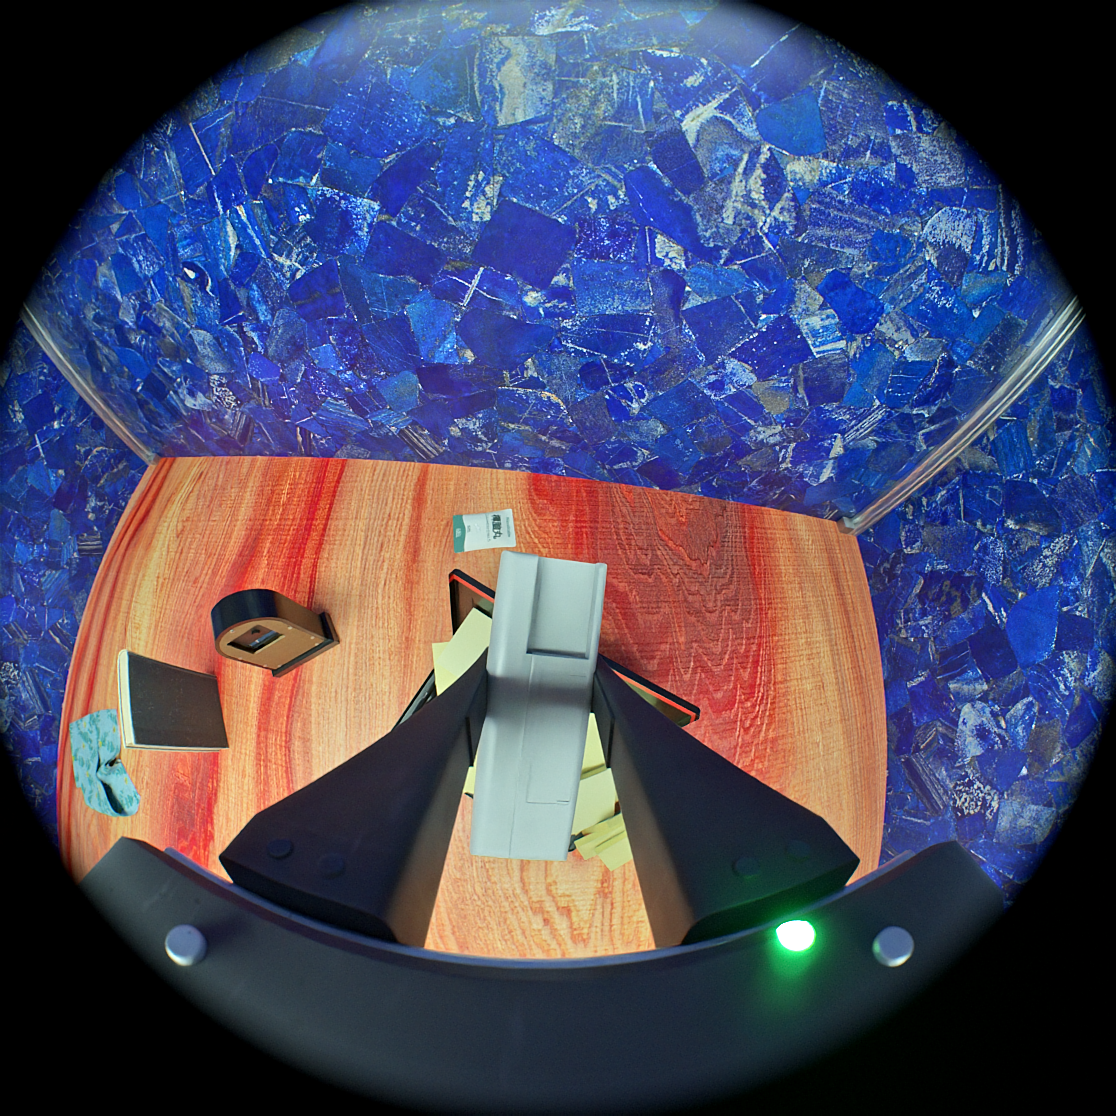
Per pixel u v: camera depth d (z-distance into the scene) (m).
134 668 0.255
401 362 0.428
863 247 0.195
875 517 0.556
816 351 0.327
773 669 0.496
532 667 0.125
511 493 0.613
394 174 0.204
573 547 0.574
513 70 0.120
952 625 0.348
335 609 0.504
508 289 0.331
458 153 0.192
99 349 0.279
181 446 0.592
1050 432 0.160
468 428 0.544
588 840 0.335
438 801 0.059
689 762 0.067
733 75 0.096
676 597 0.545
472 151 0.191
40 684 0.238
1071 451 0.128
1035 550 0.201
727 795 0.054
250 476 0.609
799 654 0.507
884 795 0.383
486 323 0.373
